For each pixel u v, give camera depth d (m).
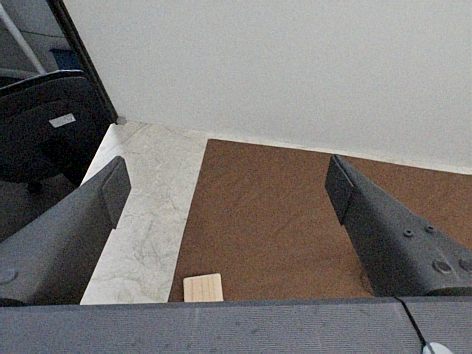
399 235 0.094
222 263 0.610
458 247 0.089
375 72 0.556
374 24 0.479
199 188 0.699
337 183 0.137
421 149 0.721
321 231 0.652
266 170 0.731
